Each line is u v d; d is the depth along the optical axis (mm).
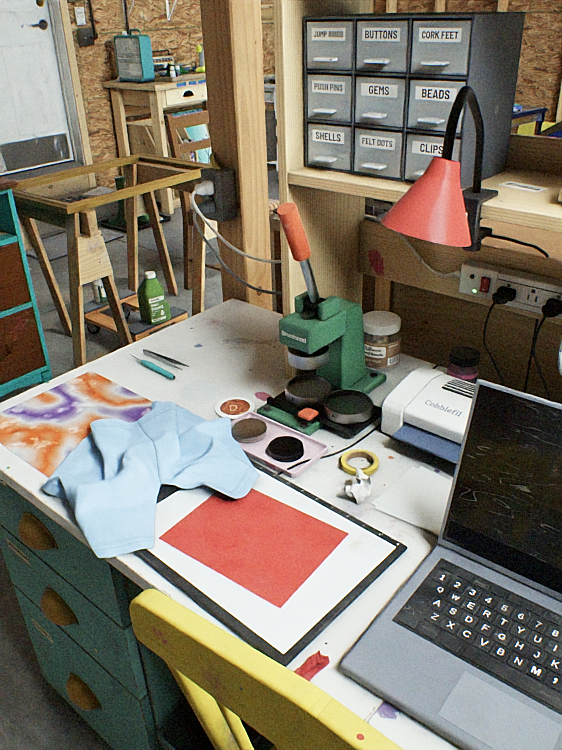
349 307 1093
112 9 4688
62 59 4580
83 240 2452
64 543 1016
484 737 608
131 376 1260
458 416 990
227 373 1259
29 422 1129
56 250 4274
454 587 765
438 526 872
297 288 1149
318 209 1127
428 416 999
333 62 958
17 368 2487
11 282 2364
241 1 1275
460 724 620
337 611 752
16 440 1083
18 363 2484
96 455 1034
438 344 1344
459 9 6300
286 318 1056
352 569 806
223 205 1426
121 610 977
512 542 765
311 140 1047
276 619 744
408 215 701
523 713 627
